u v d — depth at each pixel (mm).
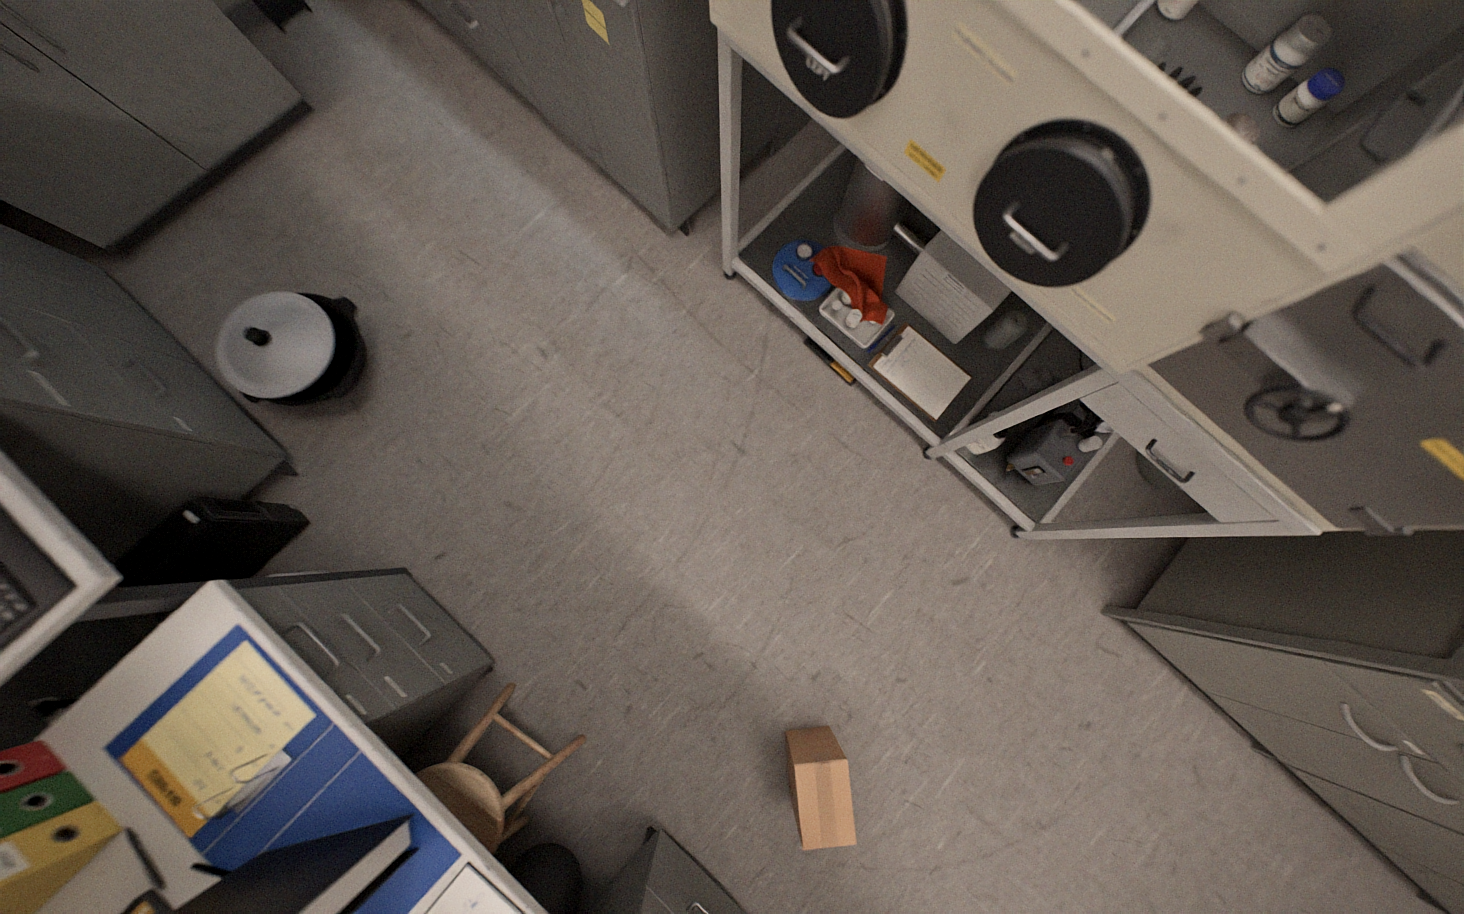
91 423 1144
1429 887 1596
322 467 1738
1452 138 464
